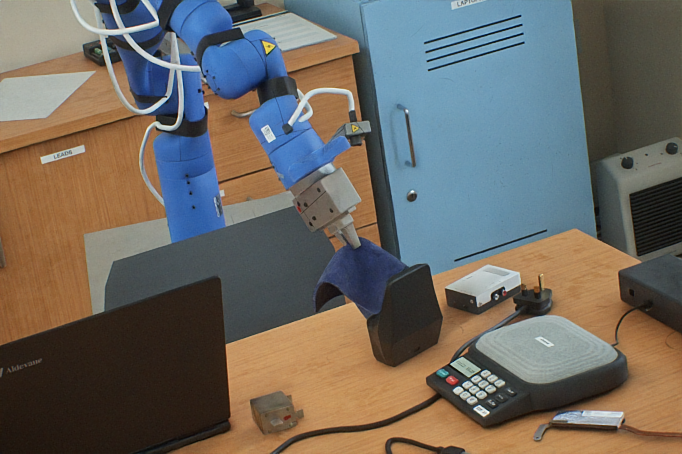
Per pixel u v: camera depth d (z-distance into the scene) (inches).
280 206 130.53
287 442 93.65
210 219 122.81
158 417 93.58
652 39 183.47
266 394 96.84
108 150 150.98
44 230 150.42
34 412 89.70
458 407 94.16
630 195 176.50
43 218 150.13
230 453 93.97
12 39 165.15
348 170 160.65
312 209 101.42
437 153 165.31
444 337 102.68
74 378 89.81
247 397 99.48
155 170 153.14
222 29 101.99
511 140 168.19
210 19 101.22
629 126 191.91
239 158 156.04
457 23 162.84
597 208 190.51
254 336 106.51
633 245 178.04
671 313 98.97
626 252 178.33
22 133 147.27
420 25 161.37
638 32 185.40
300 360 102.70
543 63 167.55
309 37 159.83
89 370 90.00
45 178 149.34
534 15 165.90
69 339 88.49
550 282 107.31
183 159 120.99
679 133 183.81
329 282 99.81
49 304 152.22
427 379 96.83
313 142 100.12
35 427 90.19
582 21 189.49
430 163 165.27
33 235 150.14
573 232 113.56
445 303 106.79
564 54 168.24
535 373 92.94
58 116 150.03
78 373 89.78
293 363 102.49
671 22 179.63
